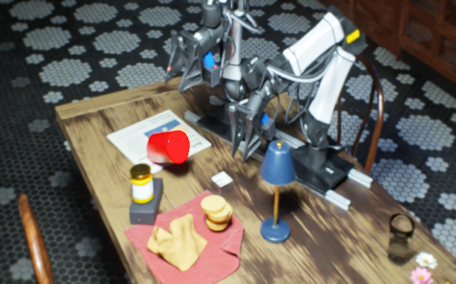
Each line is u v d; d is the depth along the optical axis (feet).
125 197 6.859
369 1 16.942
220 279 5.952
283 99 8.610
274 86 6.548
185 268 6.038
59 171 11.993
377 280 6.014
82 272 9.967
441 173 12.344
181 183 7.085
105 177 7.124
